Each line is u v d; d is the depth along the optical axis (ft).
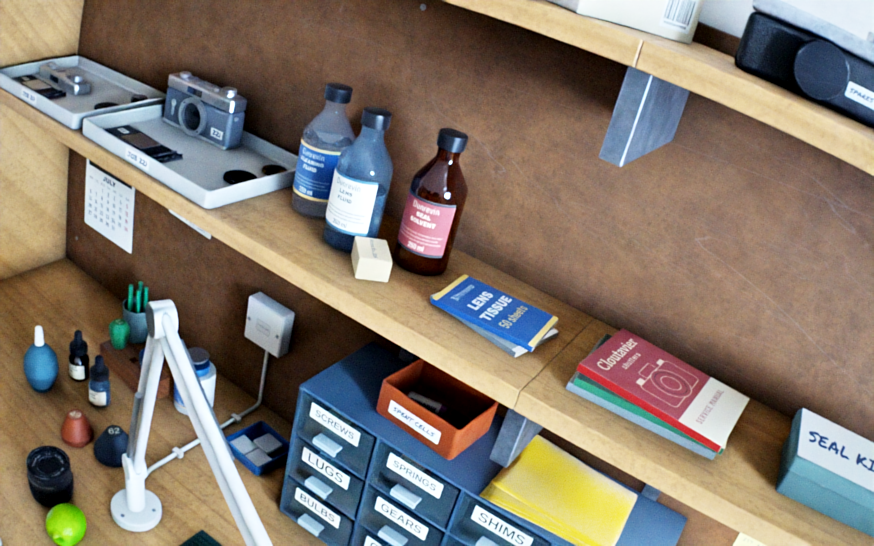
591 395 2.138
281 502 3.087
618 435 2.026
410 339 2.253
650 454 1.981
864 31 1.908
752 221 2.235
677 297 2.441
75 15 3.611
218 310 3.672
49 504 2.696
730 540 2.581
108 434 3.023
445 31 2.592
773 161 2.146
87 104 3.210
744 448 2.112
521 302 2.494
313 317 3.333
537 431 2.463
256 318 3.418
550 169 2.547
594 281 2.584
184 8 3.220
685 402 2.113
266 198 2.802
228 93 3.018
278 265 2.453
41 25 3.435
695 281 2.392
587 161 2.469
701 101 2.210
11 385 3.238
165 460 3.145
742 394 2.399
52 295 3.980
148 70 3.463
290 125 3.083
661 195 2.370
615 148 1.825
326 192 2.692
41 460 2.736
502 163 2.634
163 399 3.523
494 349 2.267
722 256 2.320
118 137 2.906
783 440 2.201
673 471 1.935
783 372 2.313
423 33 2.639
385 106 2.814
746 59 1.745
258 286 3.464
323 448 2.744
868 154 1.445
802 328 2.240
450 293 2.424
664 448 2.021
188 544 2.788
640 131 1.855
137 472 2.679
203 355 3.438
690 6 1.879
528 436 2.363
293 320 3.398
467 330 2.325
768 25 1.691
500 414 2.958
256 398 3.718
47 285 4.049
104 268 4.143
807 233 2.150
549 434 2.865
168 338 2.057
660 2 1.836
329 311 3.271
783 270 2.224
